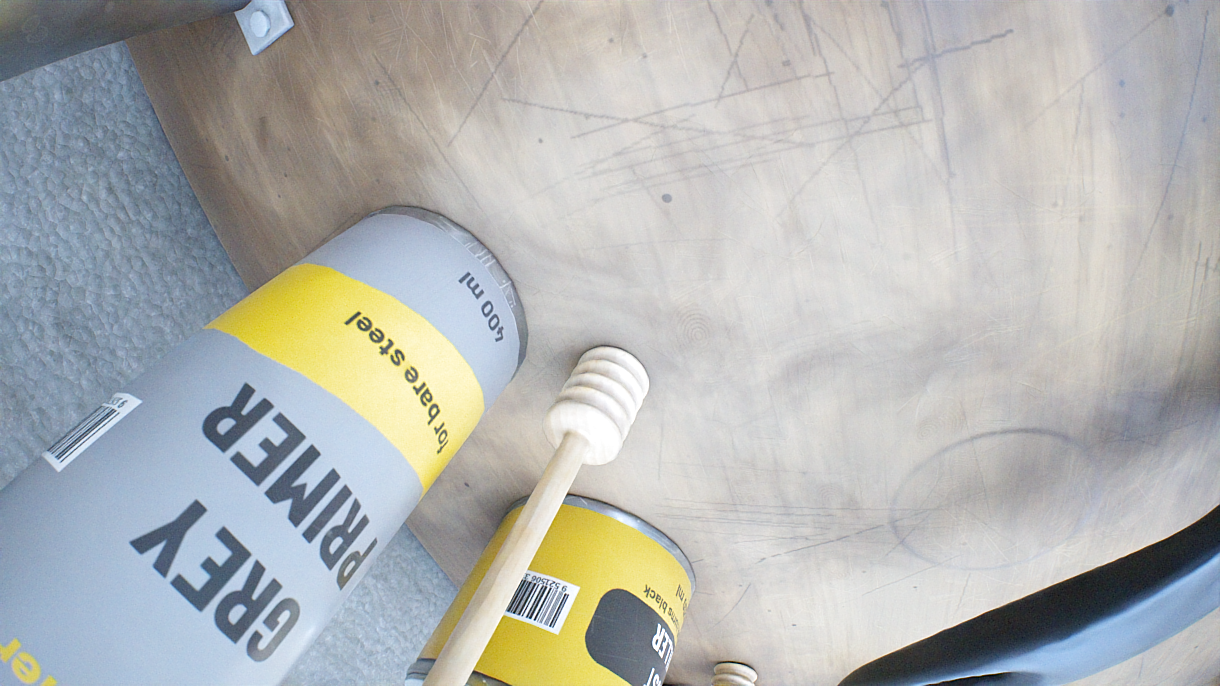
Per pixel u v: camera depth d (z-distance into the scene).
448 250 0.137
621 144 0.118
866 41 0.088
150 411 0.081
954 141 0.090
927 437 0.124
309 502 0.088
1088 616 0.075
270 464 0.085
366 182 0.151
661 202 0.121
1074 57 0.072
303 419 0.093
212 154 0.173
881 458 0.133
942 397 0.117
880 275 0.110
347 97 0.138
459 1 0.113
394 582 0.250
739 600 0.189
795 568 0.168
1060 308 0.095
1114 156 0.077
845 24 0.088
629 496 0.179
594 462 0.135
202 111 0.164
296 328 0.104
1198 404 0.087
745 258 0.120
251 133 0.160
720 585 0.188
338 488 0.094
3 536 0.055
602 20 0.105
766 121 0.103
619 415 0.132
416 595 0.260
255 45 0.137
